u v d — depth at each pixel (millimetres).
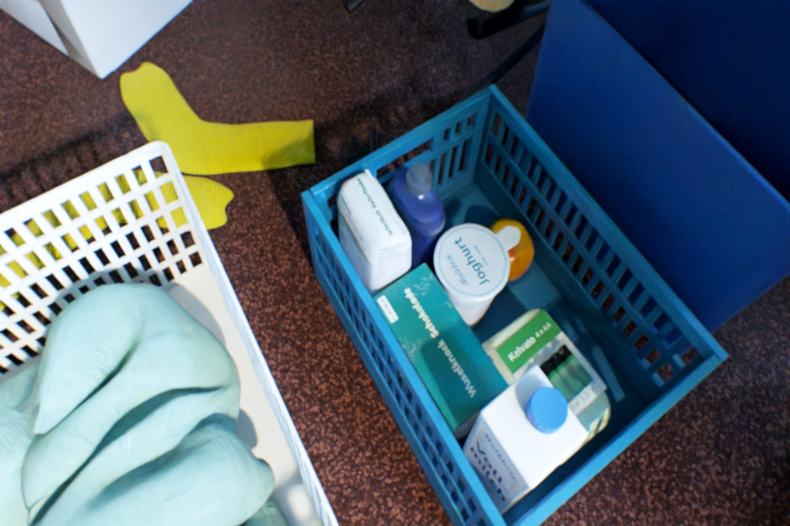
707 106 837
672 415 714
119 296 621
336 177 655
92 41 912
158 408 572
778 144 763
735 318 776
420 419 589
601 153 691
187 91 958
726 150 523
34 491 551
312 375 732
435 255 671
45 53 996
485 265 665
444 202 844
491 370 598
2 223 568
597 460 512
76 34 891
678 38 839
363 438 696
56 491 556
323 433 698
